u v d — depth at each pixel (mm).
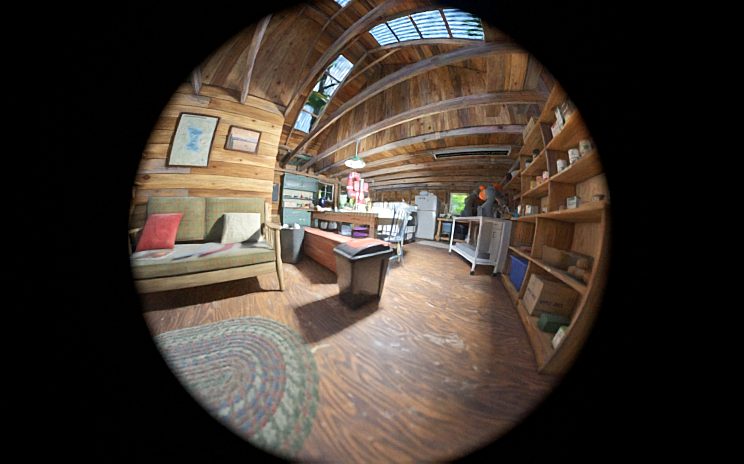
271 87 958
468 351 486
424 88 1598
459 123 1403
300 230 1612
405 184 5285
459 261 2177
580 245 322
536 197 941
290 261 1573
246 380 244
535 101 411
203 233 745
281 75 964
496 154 1318
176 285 331
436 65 560
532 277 629
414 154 2552
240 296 752
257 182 1249
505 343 453
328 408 250
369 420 220
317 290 1094
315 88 2214
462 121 1367
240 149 986
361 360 494
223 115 696
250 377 265
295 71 1068
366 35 1138
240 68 539
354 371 431
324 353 508
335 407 259
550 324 314
